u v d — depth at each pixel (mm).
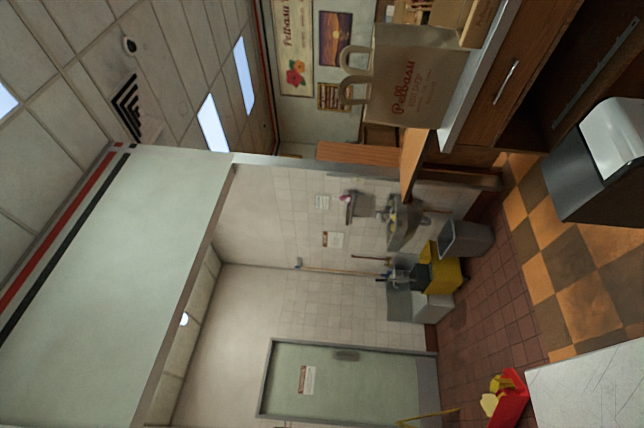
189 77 3546
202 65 3831
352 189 2549
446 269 2822
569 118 1183
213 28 4035
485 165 2404
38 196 1898
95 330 1632
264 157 2439
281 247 3475
